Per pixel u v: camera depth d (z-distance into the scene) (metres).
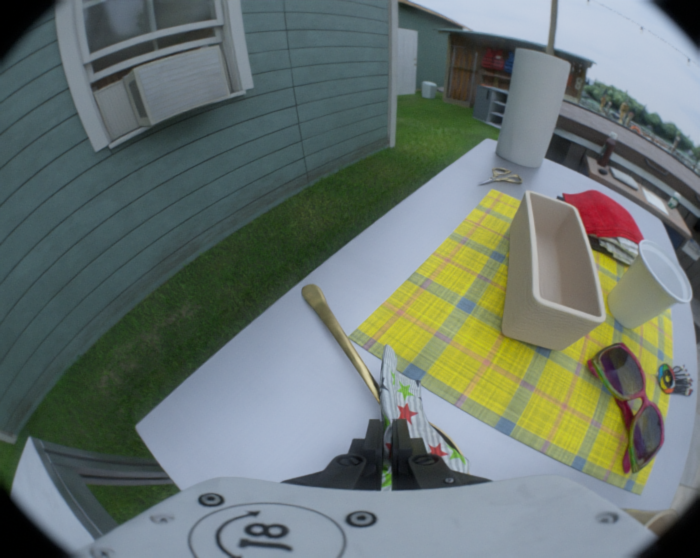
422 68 5.603
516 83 0.345
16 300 0.575
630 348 0.179
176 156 1.096
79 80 0.424
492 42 3.183
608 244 0.268
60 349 0.876
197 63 0.712
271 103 1.341
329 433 0.166
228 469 0.141
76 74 0.390
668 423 0.104
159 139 0.961
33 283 0.662
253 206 1.736
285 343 0.219
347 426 0.169
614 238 0.260
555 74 0.276
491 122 3.655
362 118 2.059
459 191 0.378
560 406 0.158
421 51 5.083
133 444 0.740
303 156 1.831
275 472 0.143
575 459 0.121
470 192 0.377
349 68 1.576
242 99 1.179
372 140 2.360
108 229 0.972
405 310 0.236
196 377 0.194
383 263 0.279
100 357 1.024
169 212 1.243
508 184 0.401
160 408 0.170
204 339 1.142
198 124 1.082
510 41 3.056
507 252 0.283
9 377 0.510
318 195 1.971
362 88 1.820
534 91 0.326
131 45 0.510
